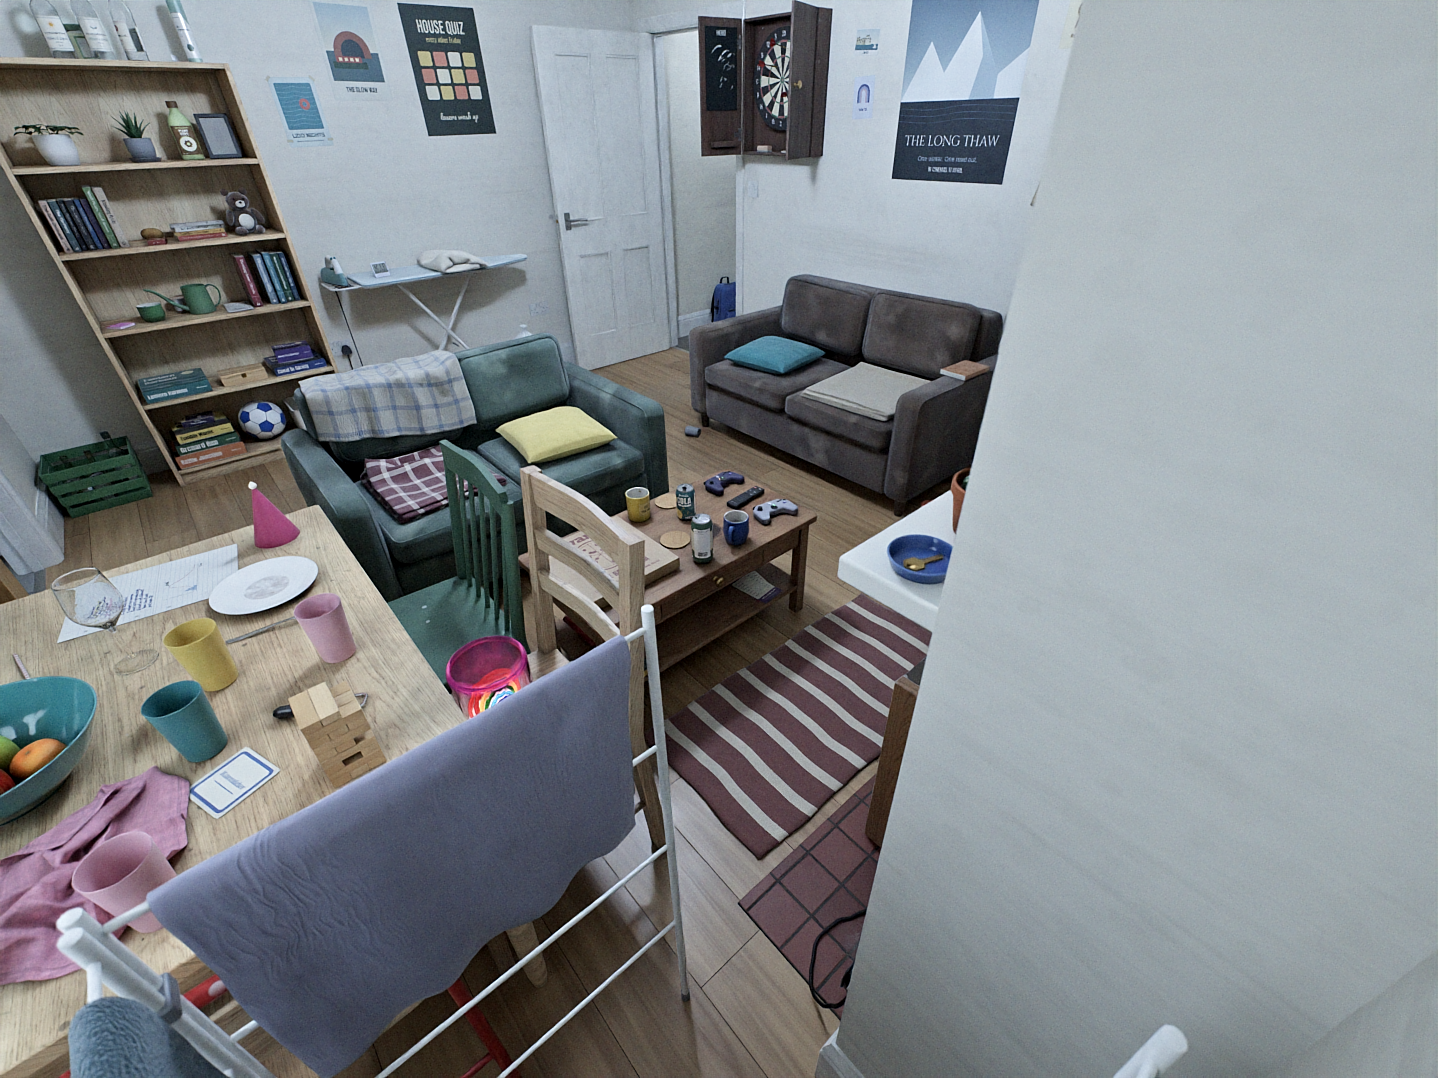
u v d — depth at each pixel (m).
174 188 3.039
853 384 3.152
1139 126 0.337
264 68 3.092
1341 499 0.332
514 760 0.684
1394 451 0.310
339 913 0.612
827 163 3.433
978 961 0.726
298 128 3.264
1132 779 0.488
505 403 2.689
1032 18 2.505
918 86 2.926
